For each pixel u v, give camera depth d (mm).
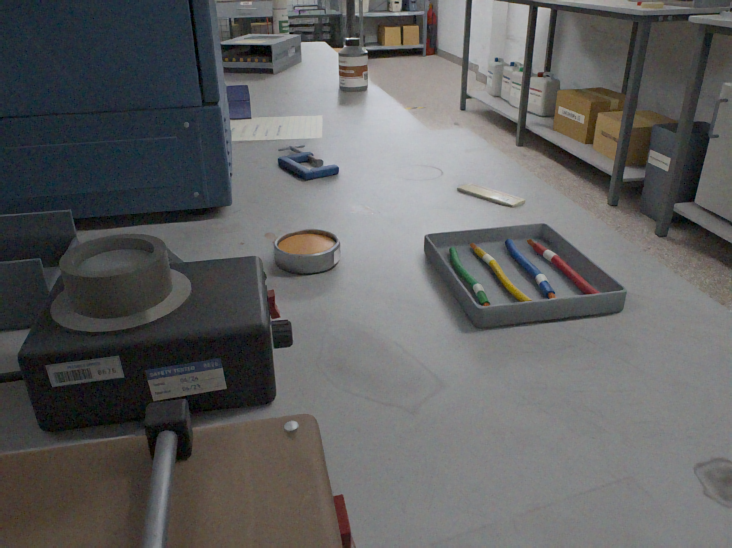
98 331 375
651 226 2827
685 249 2602
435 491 342
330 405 410
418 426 390
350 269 587
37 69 605
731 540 310
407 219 696
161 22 607
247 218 708
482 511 329
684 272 2417
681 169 2580
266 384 402
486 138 4233
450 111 4986
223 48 2122
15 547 209
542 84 4067
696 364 442
